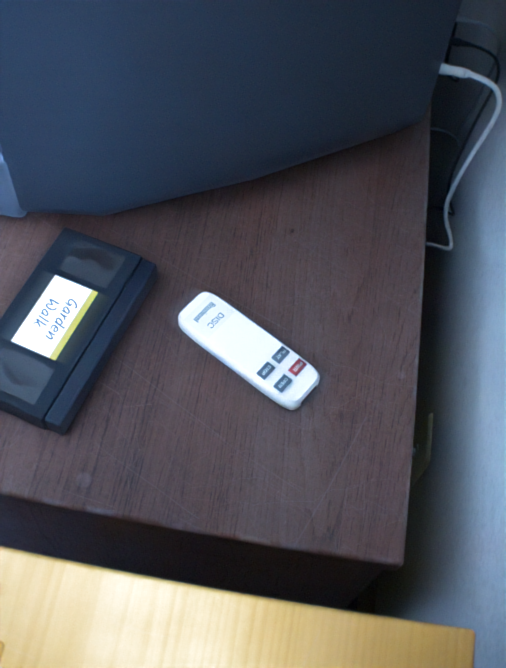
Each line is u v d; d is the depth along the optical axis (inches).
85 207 28.83
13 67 22.95
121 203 28.86
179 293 28.84
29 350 26.20
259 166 29.04
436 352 39.31
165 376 27.11
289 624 16.25
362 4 24.10
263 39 23.54
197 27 22.54
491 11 38.14
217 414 26.52
